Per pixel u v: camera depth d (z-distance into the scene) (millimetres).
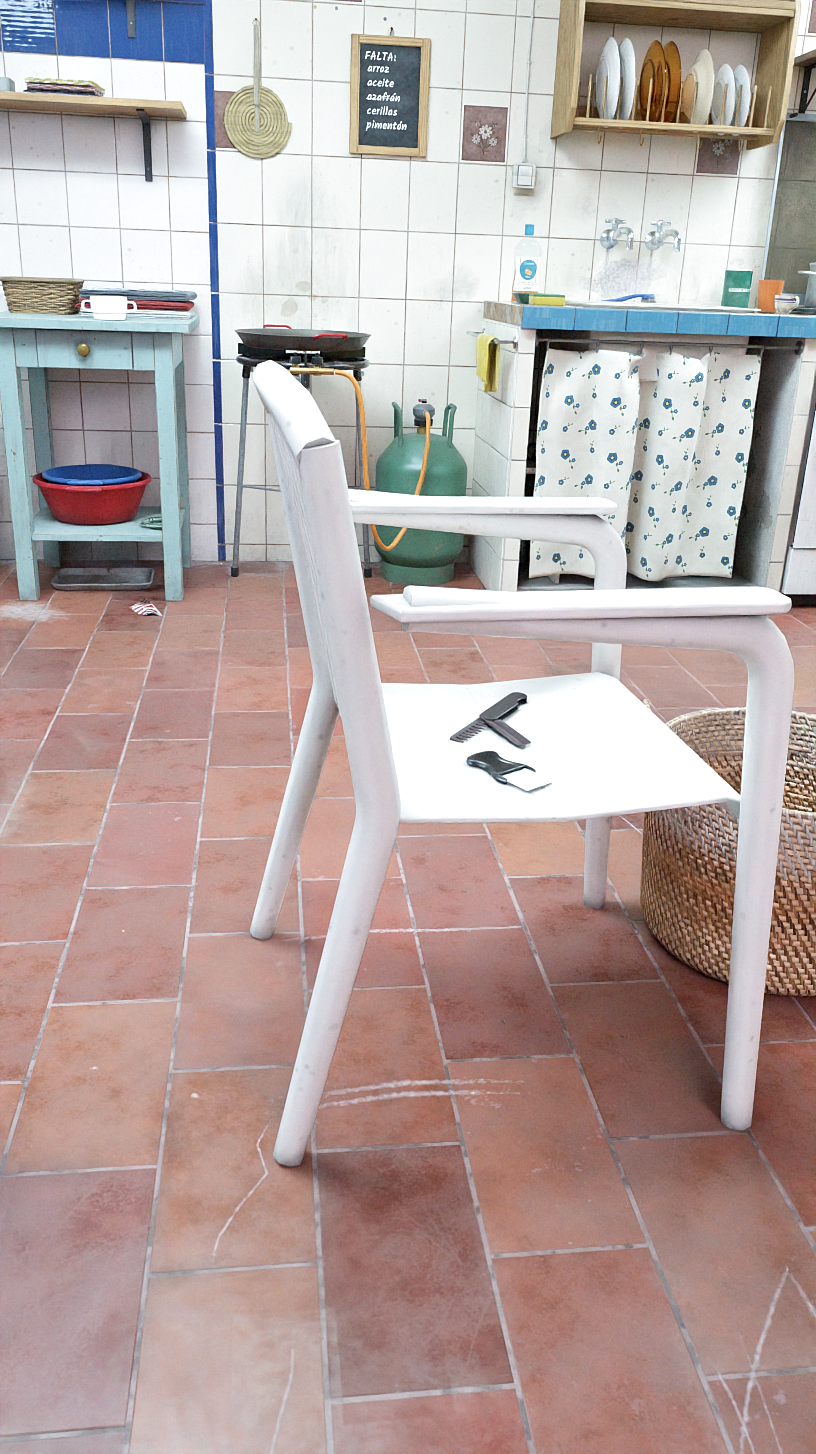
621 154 3525
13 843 1940
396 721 1425
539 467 3302
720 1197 1244
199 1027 1489
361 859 1158
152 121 3339
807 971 1555
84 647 2941
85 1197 1212
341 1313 1088
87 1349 1042
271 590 3531
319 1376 1025
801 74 3501
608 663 1627
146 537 3306
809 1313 1107
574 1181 1259
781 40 3306
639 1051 1476
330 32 3308
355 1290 1114
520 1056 1459
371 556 3914
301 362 3149
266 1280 1120
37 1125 1310
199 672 2793
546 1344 1065
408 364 3687
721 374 3282
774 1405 1015
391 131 3416
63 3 3203
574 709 1485
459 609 1024
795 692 2816
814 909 1510
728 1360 1056
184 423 3579
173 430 3191
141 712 2529
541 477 3317
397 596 1052
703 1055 1473
